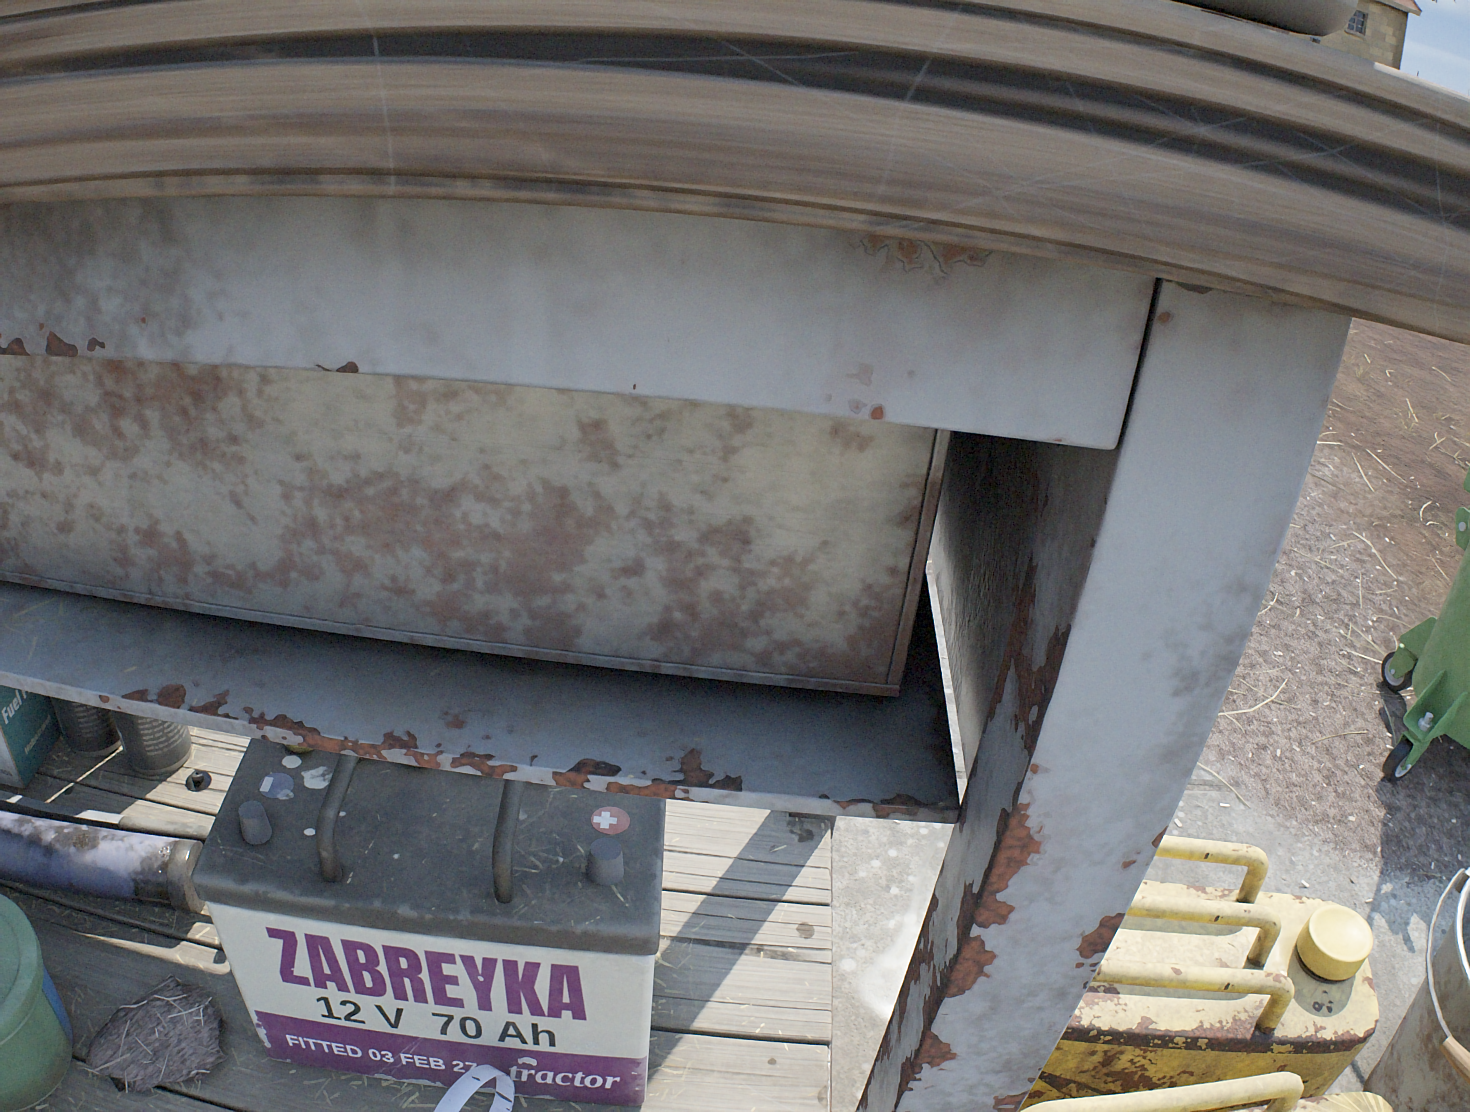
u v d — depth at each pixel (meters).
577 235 0.175
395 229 0.175
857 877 1.110
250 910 0.556
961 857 0.272
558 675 0.314
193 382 0.272
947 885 0.283
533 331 0.184
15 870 0.700
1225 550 0.195
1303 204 0.134
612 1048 0.613
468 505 0.286
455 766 0.283
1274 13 0.158
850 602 0.293
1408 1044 0.765
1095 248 0.141
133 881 0.707
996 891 0.245
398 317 0.184
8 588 0.320
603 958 0.565
